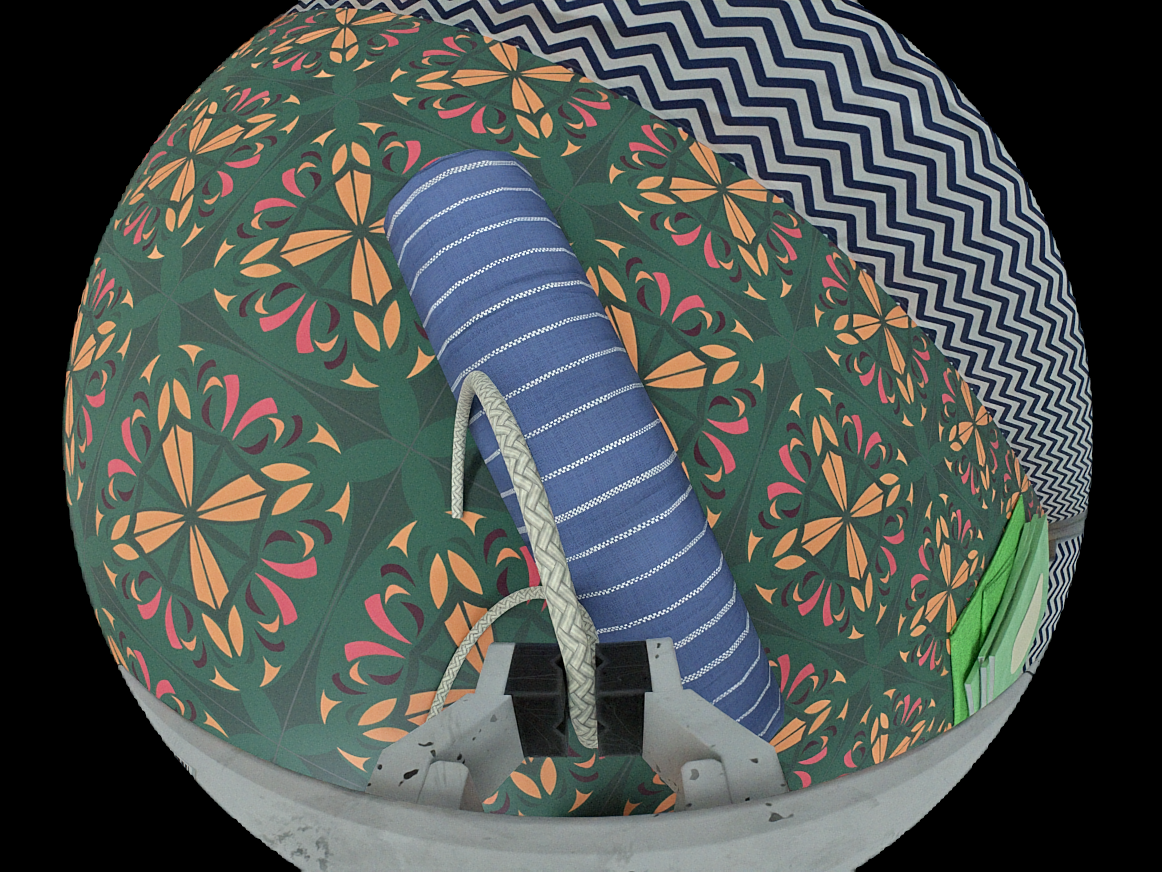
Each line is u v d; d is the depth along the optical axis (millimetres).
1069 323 215
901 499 322
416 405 231
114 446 171
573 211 277
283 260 220
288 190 226
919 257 307
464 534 227
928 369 364
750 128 291
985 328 317
